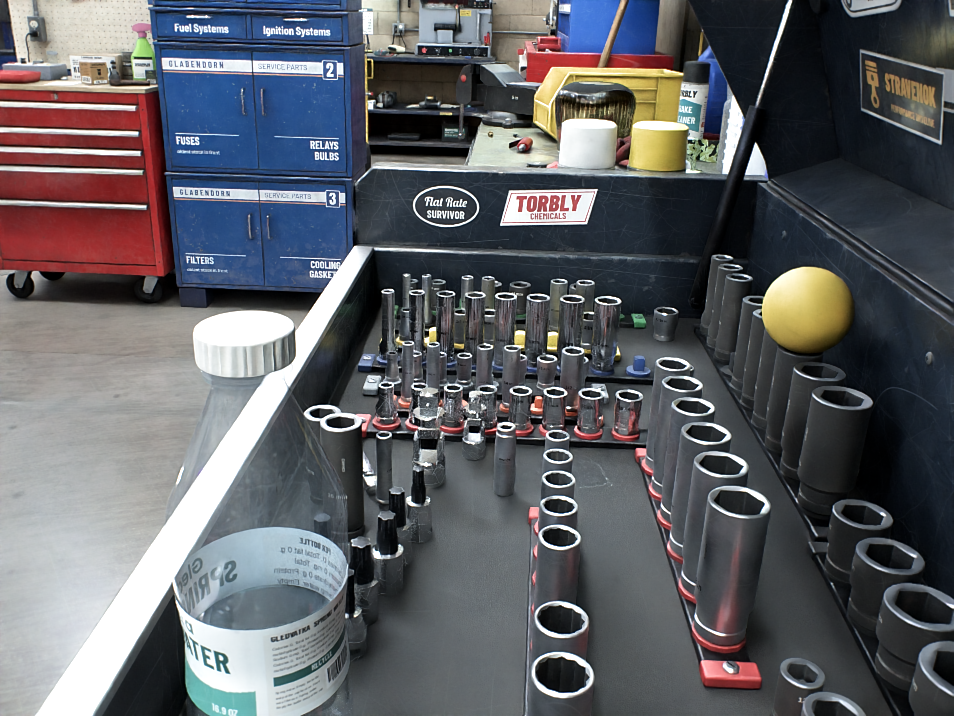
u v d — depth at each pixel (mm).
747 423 712
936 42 616
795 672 411
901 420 563
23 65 3728
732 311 800
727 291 799
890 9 675
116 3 3869
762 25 855
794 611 492
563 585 422
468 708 418
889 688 428
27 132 3594
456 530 559
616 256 943
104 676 339
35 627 1900
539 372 743
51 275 4195
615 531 563
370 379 756
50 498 2389
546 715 331
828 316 591
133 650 355
